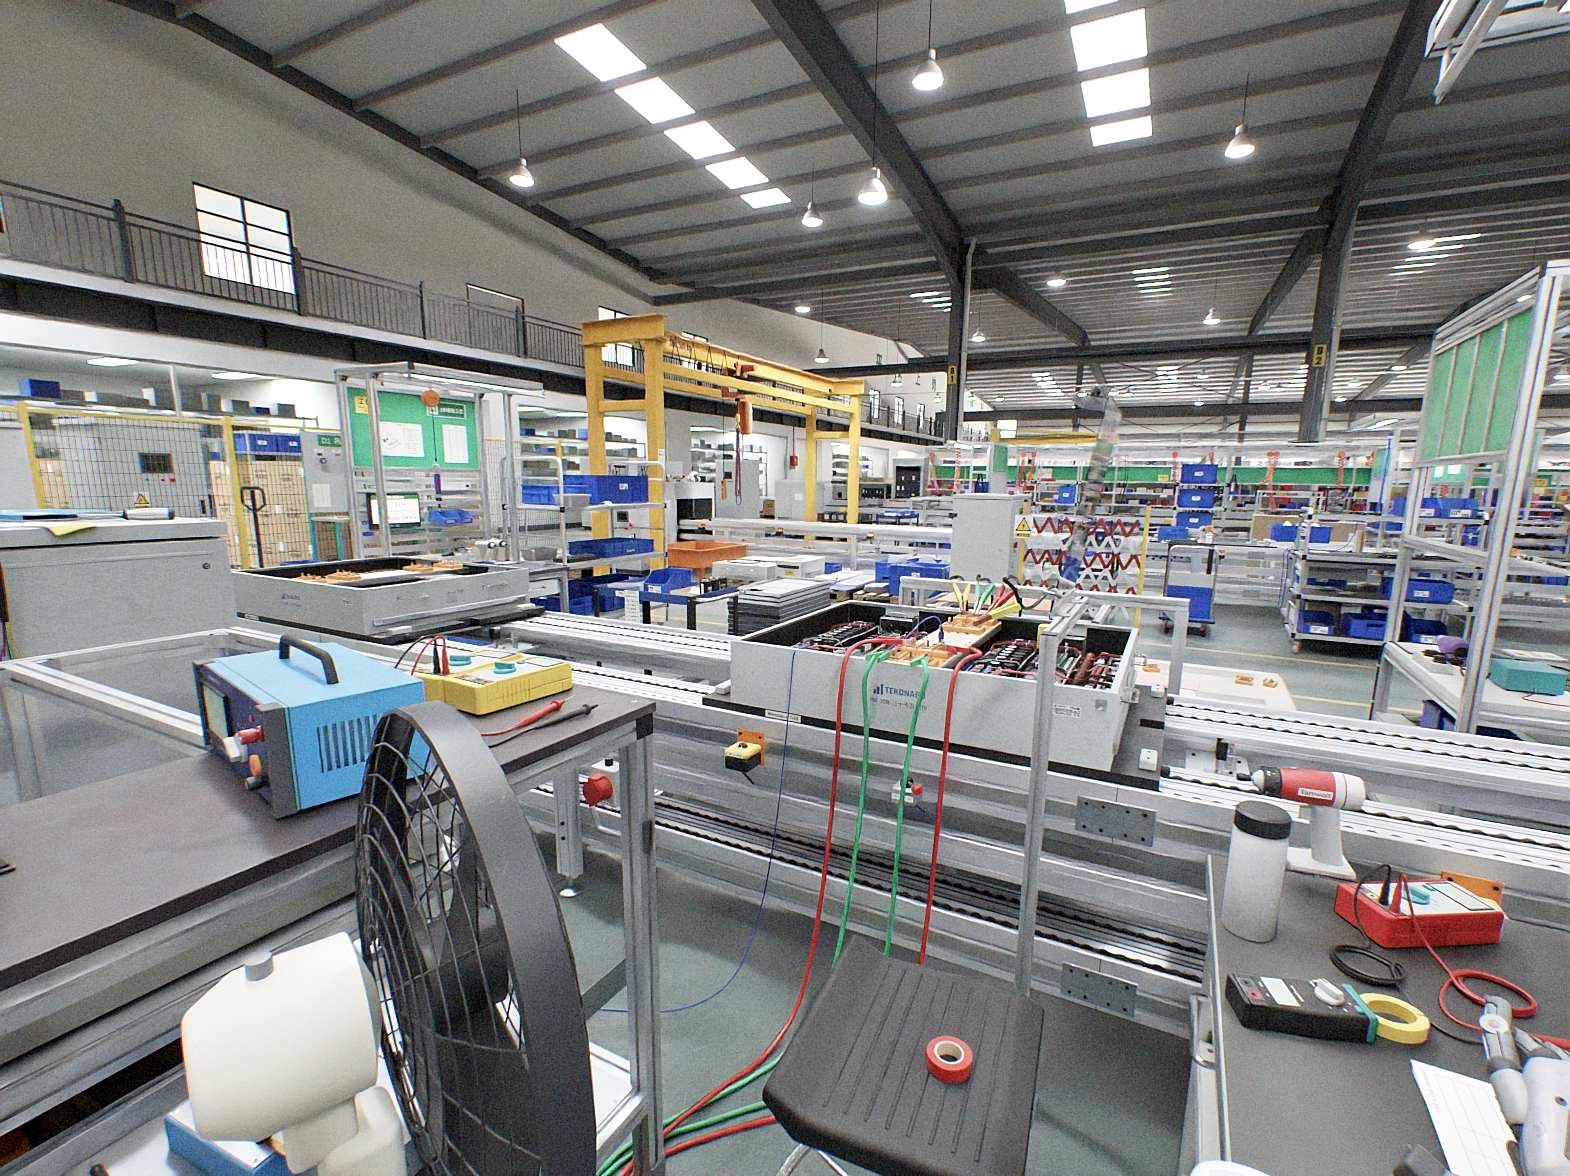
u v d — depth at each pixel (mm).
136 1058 976
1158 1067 1718
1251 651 6037
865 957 1202
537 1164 542
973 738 1712
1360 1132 714
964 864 1755
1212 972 958
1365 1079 778
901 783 1721
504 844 468
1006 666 2016
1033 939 1548
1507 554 2062
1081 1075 1691
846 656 1824
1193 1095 1279
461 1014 576
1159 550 8026
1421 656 2595
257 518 6798
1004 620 2435
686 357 9461
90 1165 911
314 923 1210
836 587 8244
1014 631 2425
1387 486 6862
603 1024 1826
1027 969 1542
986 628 2319
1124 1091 1649
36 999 558
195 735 1062
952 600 3271
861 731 1849
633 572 9897
